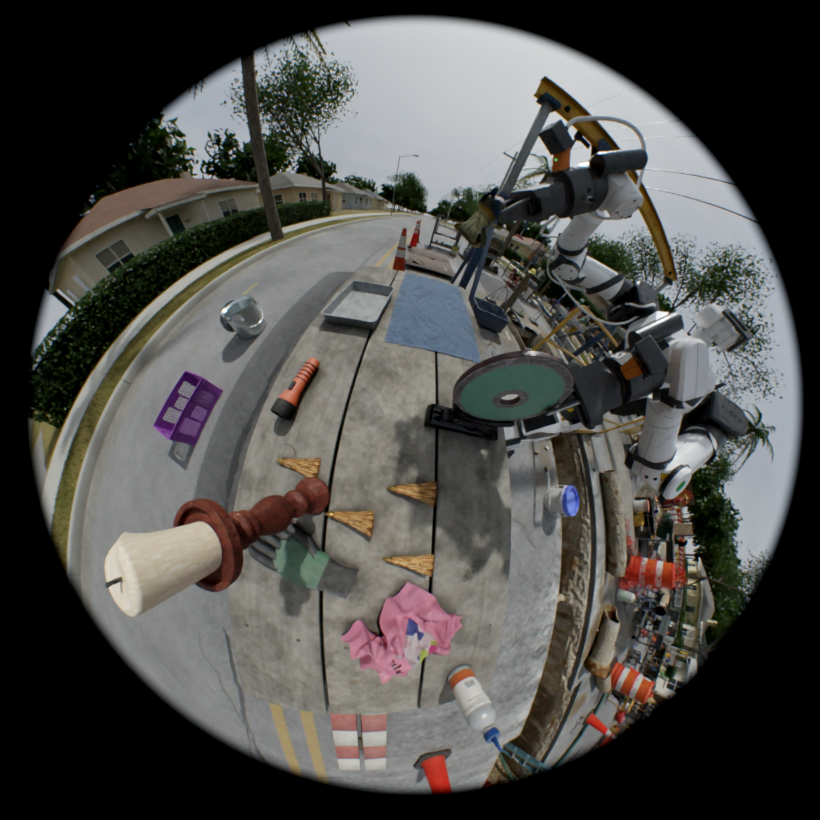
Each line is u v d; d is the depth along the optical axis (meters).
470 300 1.431
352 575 0.179
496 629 0.154
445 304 0.642
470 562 0.239
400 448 0.323
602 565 0.827
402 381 0.397
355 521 0.224
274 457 0.245
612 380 0.133
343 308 0.473
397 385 0.388
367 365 0.394
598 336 1.791
